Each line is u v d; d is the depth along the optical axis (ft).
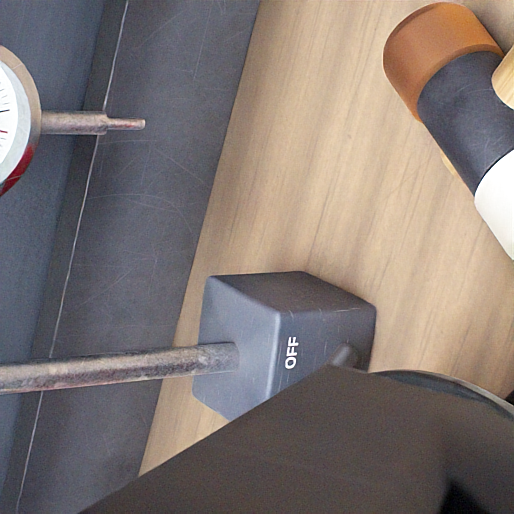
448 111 1.673
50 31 2.120
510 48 1.756
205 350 1.930
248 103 2.212
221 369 1.946
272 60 2.157
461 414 0.267
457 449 0.242
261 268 2.202
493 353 1.801
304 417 0.219
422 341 1.908
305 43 2.089
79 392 2.359
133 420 2.456
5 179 1.588
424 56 1.702
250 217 2.220
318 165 2.076
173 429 2.429
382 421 0.236
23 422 2.374
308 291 2.002
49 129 1.623
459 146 1.660
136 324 2.354
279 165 2.153
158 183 2.238
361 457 0.202
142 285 2.321
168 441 2.444
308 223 2.101
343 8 2.015
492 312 1.800
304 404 0.231
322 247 2.076
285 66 2.131
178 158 2.235
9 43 2.093
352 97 2.007
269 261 2.184
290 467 0.183
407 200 1.922
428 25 1.715
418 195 1.903
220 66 2.193
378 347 1.983
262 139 2.186
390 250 1.954
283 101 2.139
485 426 0.261
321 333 1.929
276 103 2.153
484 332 1.813
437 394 0.284
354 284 2.020
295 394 0.238
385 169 1.956
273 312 1.891
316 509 0.165
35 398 2.335
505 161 1.604
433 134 1.712
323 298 1.977
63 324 2.272
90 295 2.273
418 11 1.734
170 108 2.181
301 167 2.109
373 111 1.971
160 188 2.245
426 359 1.903
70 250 2.217
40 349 2.313
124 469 2.502
